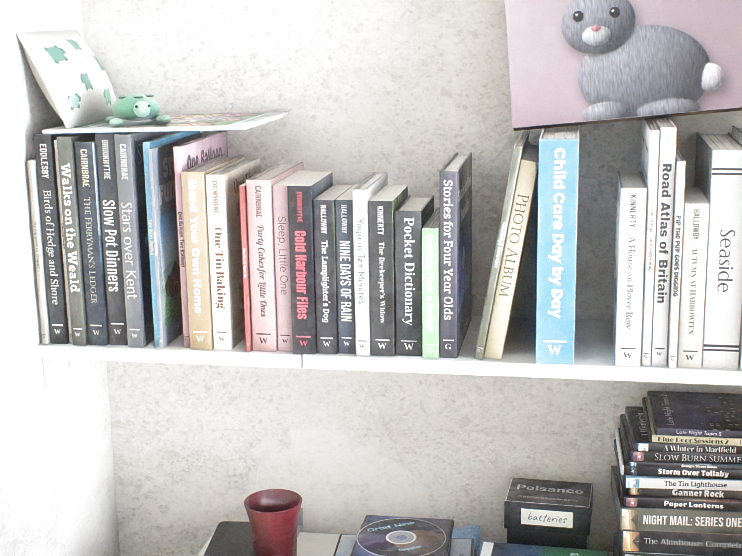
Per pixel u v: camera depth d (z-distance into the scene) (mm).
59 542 1623
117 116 1497
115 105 1490
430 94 1593
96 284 1515
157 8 1633
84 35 1661
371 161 1629
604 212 1588
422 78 1590
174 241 1545
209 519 1799
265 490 1658
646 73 1443
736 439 1446
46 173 1492
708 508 1470
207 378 1747
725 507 1466
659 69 1441
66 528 1644
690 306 1382
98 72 1580
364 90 1608
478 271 1637
